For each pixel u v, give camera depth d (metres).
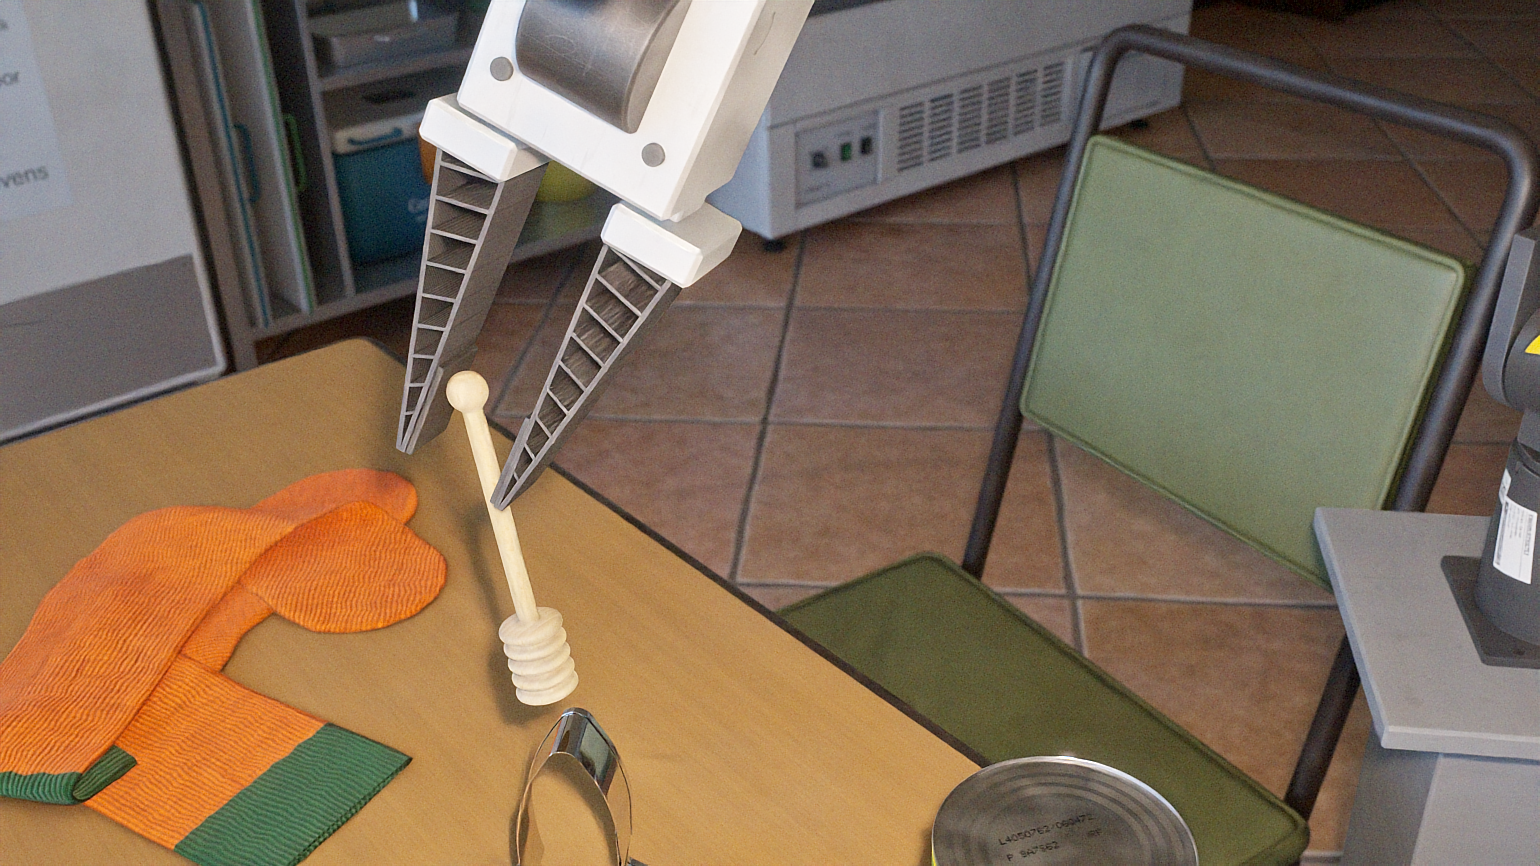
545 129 0.379
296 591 0.716
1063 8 3.229
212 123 2.267
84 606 0.701
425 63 2.463
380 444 0.856
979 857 0.426
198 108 2.239
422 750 0.623
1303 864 1.522
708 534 2.091
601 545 0.758
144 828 0.582
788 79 2.795
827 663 0.669
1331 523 0.749
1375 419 0.892
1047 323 1.112
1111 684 1.058
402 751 0.623
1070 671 1.064
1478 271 0.838
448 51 2.493
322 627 0.697
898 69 2.972
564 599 0.717
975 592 1.152
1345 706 0.929
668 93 0.366
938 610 1.130
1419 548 0.728
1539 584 0.640
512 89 0.378
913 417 2.380
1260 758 1.662
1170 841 0.431
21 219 2.008
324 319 2.505
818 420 2.378
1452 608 0.684
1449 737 0.611
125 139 2.058
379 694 0.657
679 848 0.571
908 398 2.437
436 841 0.577
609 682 0.660
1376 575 0.708
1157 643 1.850
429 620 0.704
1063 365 1.099
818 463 2.258
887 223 3.132
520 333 2.690
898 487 2.192
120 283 2.125
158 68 2.054
